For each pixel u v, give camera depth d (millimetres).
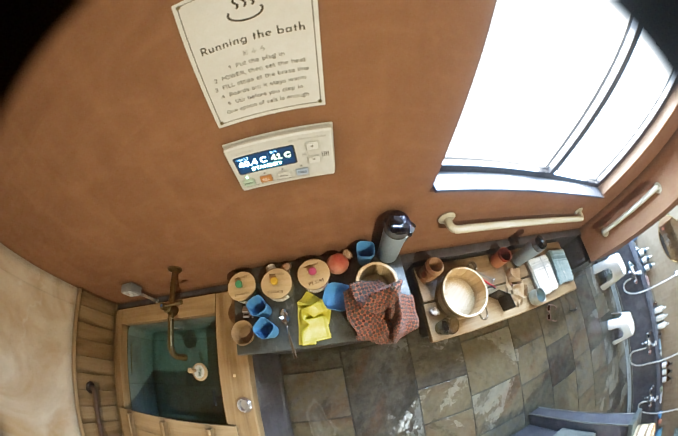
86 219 332
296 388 1237
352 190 559
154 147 283
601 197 637
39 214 190
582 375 1105
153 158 304
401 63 251
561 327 1302
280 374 1226
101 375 631
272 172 424
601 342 1188
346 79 277
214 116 281
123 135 221
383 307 690
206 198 463
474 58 223
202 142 323
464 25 163
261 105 292
